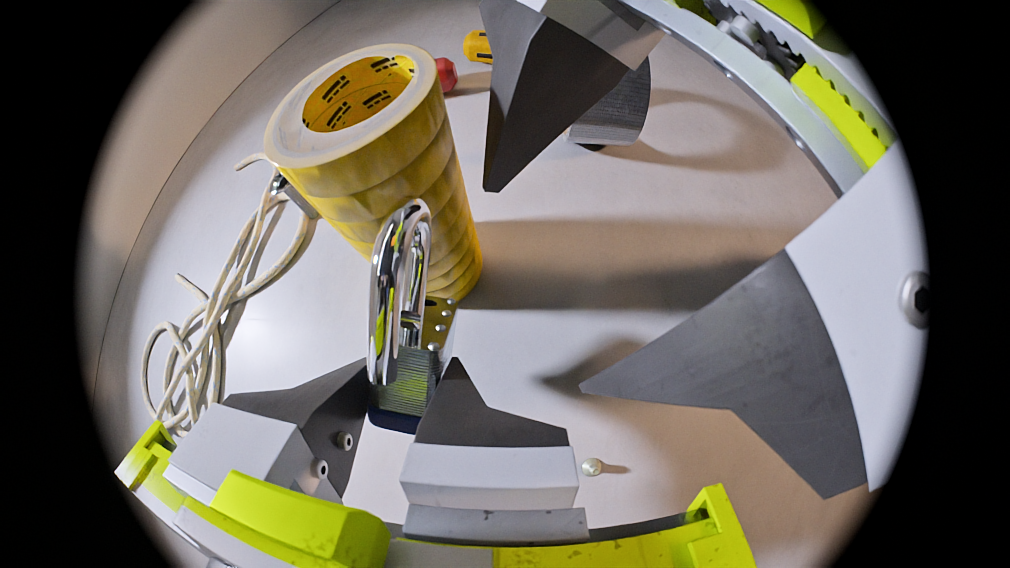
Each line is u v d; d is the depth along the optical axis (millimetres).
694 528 51
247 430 63
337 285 213
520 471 61
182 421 174
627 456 172
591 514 162
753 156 236
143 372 192
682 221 216
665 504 160
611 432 177
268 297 213
